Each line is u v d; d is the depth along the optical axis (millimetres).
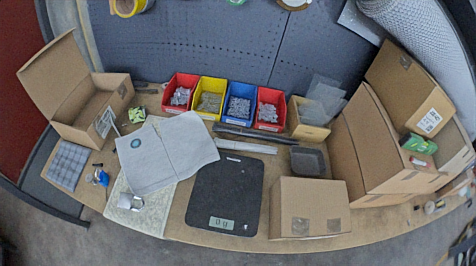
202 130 584
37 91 314
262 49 547
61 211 698
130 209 373
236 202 431
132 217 375
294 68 584
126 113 594
